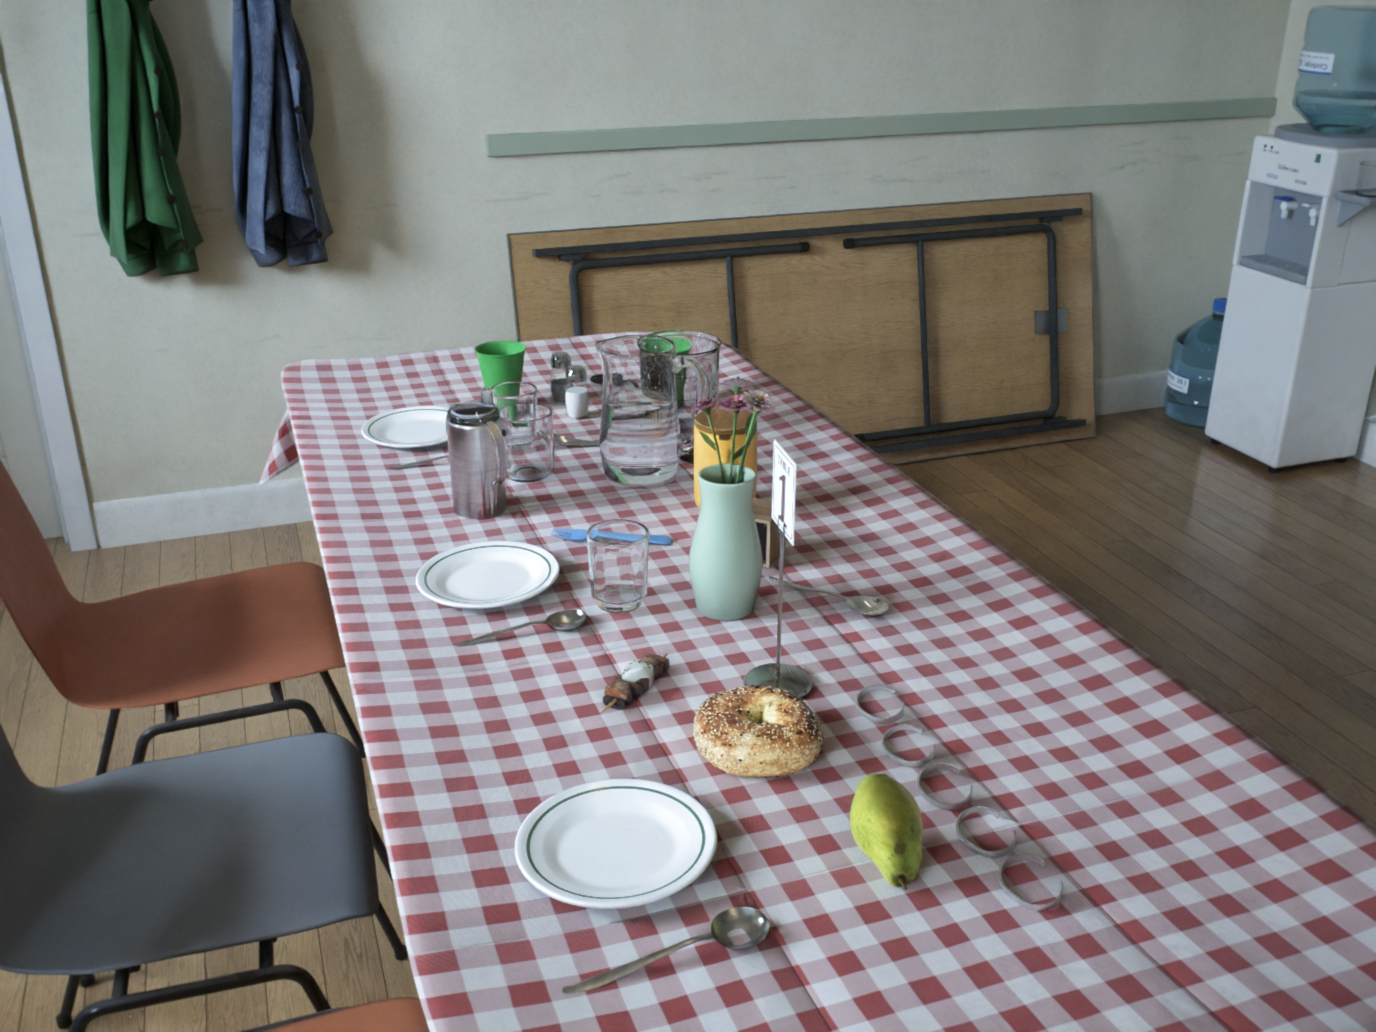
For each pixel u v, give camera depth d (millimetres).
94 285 3133
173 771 1720
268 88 2942
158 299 3194
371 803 2377
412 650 1427
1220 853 1122
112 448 3292
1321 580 3200
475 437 1717
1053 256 3916
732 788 1210
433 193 3320
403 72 3186
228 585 2208
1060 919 1048
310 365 2323
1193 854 1122
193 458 3370
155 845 1584
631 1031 941
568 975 988
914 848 1077
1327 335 3679
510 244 3412
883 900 1069
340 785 1690
